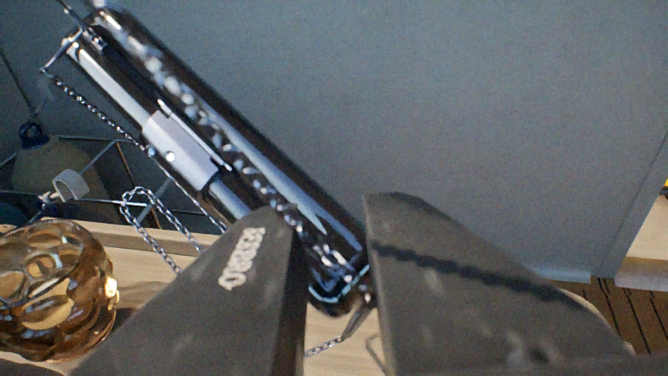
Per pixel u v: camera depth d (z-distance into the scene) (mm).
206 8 934
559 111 939
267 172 148
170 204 1354
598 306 1143
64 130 1236
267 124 1098
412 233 99
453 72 927
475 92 946
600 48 843
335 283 136
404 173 1118
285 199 145
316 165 1153
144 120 157
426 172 1104
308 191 146
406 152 1076
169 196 1332
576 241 1158
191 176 148
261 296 83
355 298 139
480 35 869
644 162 978
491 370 53
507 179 1073
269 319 76
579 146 983
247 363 67
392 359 65
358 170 1138
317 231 141
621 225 1096
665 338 1064
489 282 79
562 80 896
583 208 1087
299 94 1027
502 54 885
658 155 956
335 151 1113
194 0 928
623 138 951
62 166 1037
